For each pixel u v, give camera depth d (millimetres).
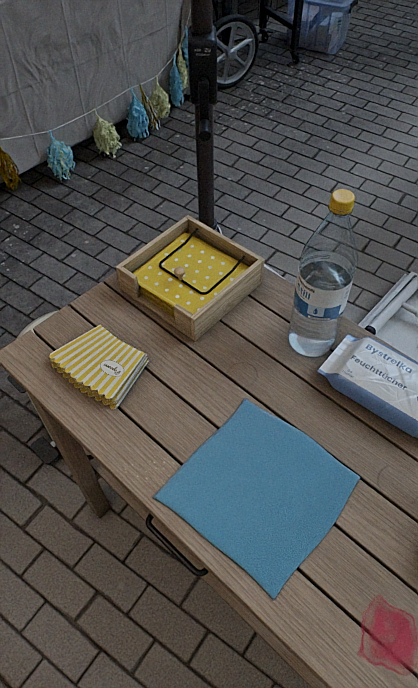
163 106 2679
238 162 2573
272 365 915
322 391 883
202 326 935
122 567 1438
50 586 1409
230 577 706
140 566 1440
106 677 1284
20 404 1754
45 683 1277
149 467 801
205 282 984
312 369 909
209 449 816
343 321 974
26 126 2259
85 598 1391
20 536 1489
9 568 1441
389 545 730
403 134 2717
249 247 2207
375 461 806
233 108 2874
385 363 852
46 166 2556
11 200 2399
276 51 3278
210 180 1486
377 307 1948
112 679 1282
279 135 2714
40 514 1527
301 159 2587
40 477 1595
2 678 1286
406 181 2477
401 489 779
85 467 1282
